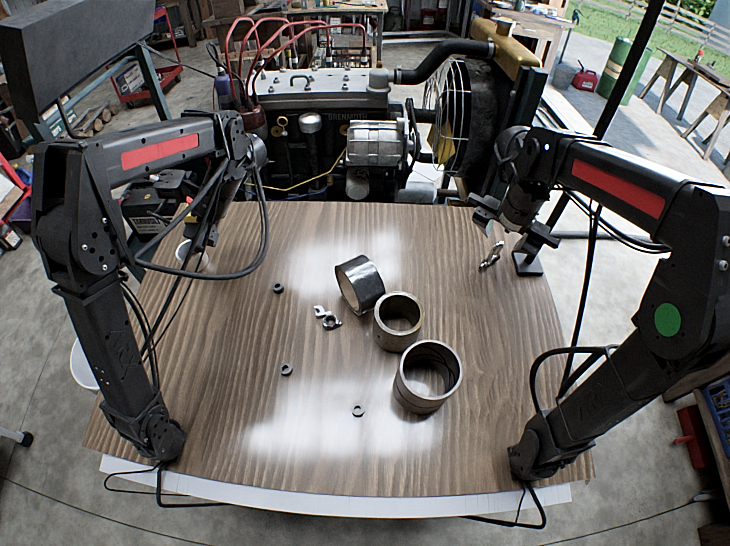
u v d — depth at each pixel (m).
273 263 0.665
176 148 0.336
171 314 0.591
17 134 2.446
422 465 0.439
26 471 0.950
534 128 0.346
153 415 0.368
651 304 0.188
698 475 0.920
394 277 0.644
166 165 0.327
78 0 0.559
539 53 2.697
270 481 0.424
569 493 0.396
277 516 0.973
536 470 0.363
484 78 0.798
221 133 0.403
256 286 0.632
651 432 1.071
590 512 0.919
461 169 0.945
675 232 0.177
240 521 0.954
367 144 0.818
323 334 0.571
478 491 0.411
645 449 1.032
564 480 0.407
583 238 1.757
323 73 0.940
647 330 0.191
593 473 0.407
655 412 1.121
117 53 0.836
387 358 0.544
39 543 0.788
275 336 0.568
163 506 0.399
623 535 0.844
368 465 0.440
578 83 3.220
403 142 0.842
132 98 2.790
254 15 1.858
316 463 0.442
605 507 0.921
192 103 2.865
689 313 0.155
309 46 3.132
